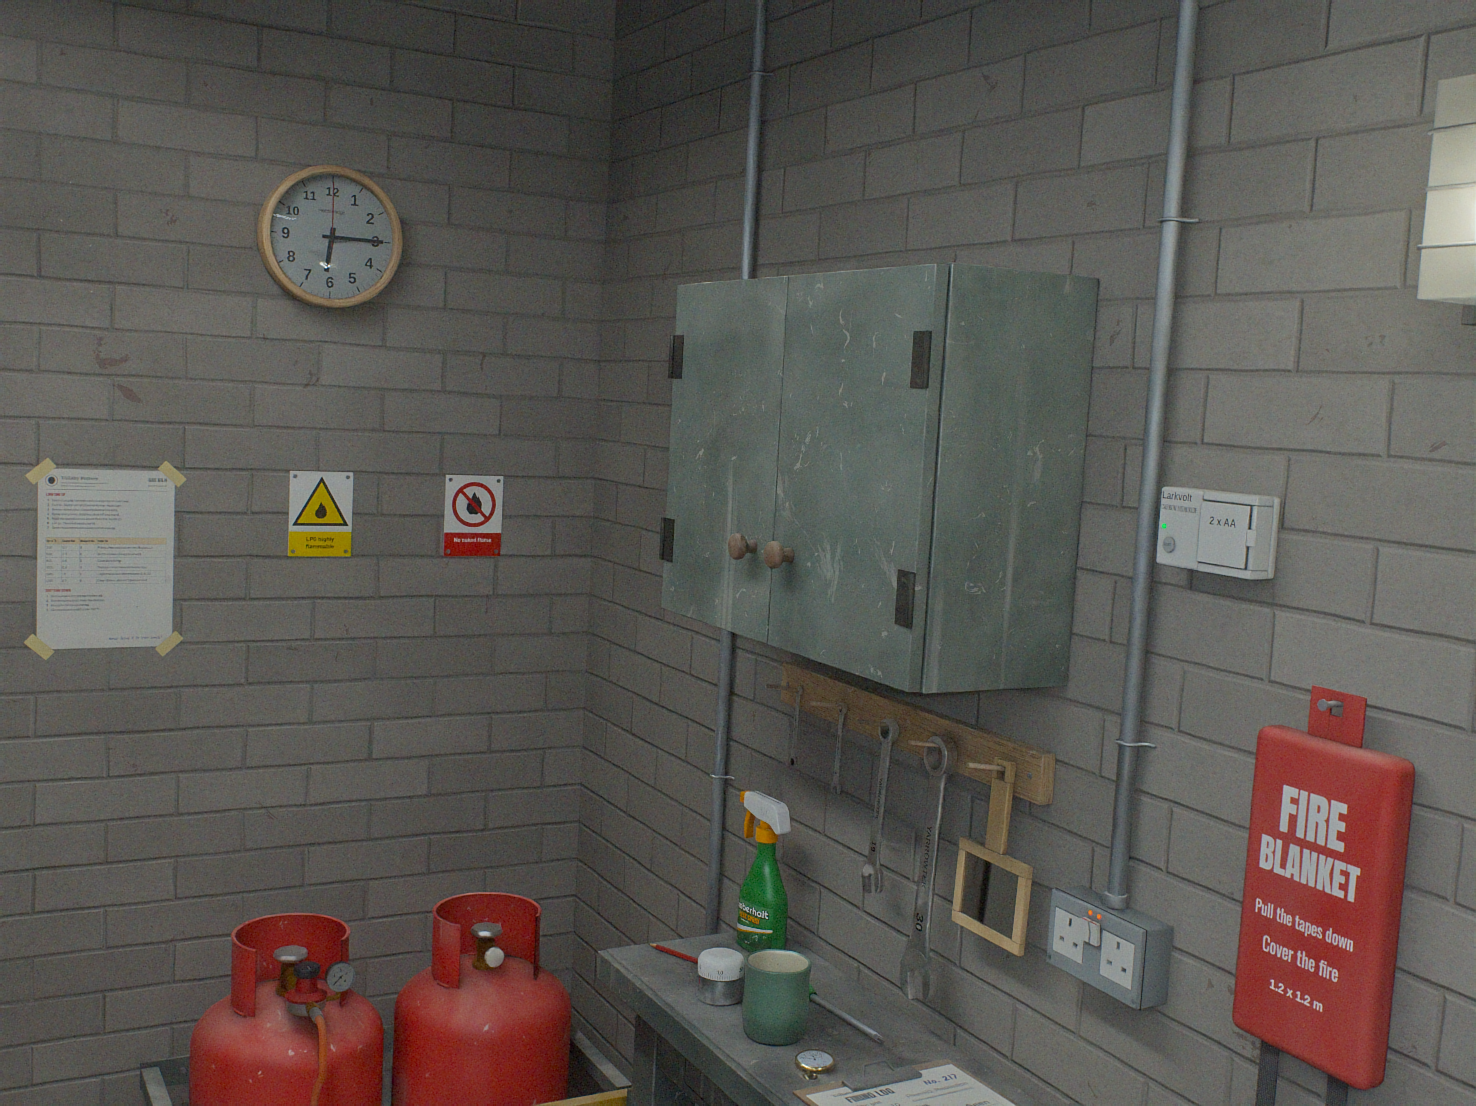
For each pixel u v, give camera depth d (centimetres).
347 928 263.7
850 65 216.9
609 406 290.8
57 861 258.9
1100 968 165.1
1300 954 142.0
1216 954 156.5
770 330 191.9
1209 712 157.3
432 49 273.0
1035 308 167.8
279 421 267.8
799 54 229.2
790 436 187.5
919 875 194.5
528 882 300.3
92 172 249.4
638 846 279.3
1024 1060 183.2
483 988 270.0
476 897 285.5
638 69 279.3
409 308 276.3
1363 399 140.7
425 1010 267.1
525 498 290.9
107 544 256.8
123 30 249.1
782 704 233.6
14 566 250.6
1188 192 159.9
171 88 253.5
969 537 167.1
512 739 295.3
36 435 249.9
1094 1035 172.5
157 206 254.6
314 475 271.3
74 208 248.7
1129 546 167.6
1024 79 183.3
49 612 253.7
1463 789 131.7
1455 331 132.4
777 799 234.9
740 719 245.3
